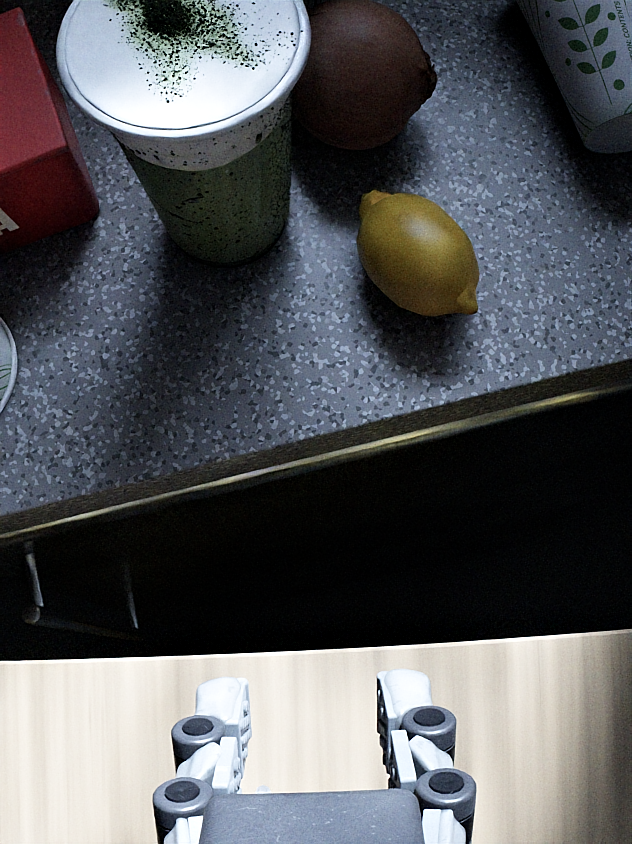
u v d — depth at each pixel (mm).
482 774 372
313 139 436
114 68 306
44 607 555
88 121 473
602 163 390
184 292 444
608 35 339
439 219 368
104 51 308
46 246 468
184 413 435
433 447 485
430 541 934
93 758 423
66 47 313
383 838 115
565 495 802
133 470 438
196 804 184
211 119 293
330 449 445
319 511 615
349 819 120
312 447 435
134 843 412
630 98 340
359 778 388
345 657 397
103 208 462
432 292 371
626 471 733
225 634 1309
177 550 660
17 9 408
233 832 122
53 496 448
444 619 1223
